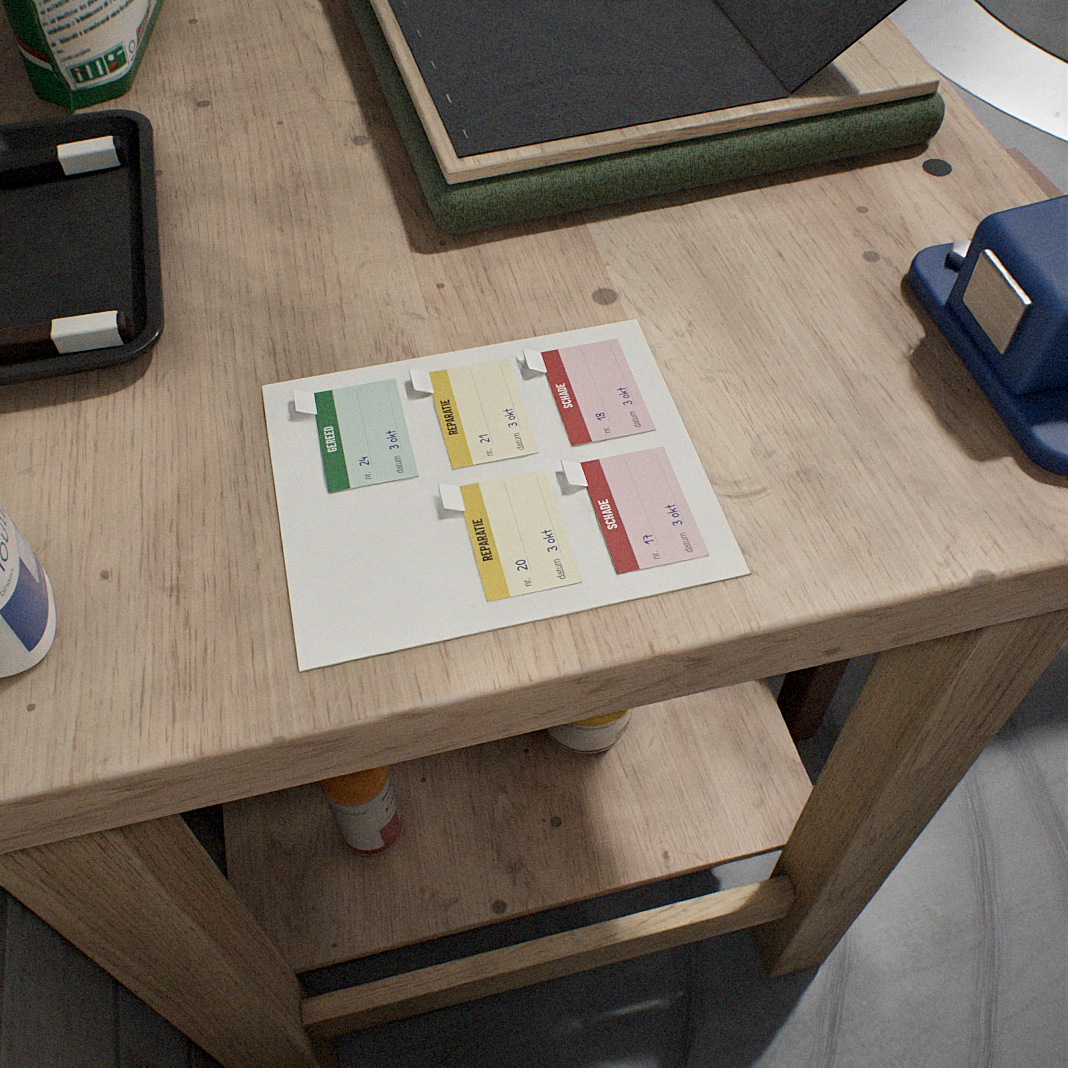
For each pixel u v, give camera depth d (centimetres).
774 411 55.8
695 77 66.7
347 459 53.7
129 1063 82.9
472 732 48.7
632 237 64.5
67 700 46.0
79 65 71.2
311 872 107.6
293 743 45.4
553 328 59.7
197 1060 102.1
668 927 105.6
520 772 113.9
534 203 63.6
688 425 55.3
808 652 50.7
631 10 71.7
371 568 49.8
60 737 44.9
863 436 54.7
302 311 60.7
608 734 111.6
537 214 64.4
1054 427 53.1
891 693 76.7
